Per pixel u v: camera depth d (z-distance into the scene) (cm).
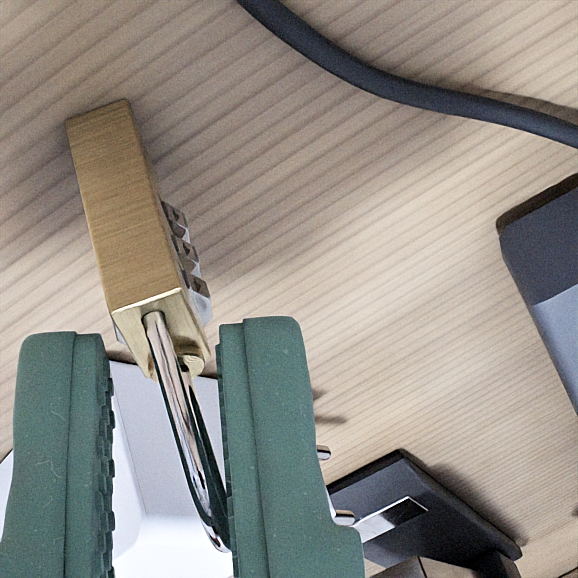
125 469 19.1
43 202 16.6
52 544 10.8
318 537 11.0
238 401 12.5
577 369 21.7
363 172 18.7
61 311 19.2
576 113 19.2
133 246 13.7
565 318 20.3
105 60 14.6
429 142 18.6
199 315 15.2
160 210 14.4
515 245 20.7
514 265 20.6
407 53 16.5
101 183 14.4
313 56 15.3
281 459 11.8
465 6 16.0
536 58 17.5
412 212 20.2
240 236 19.1
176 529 19.1
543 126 18.1
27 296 18.5
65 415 12.2
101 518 11.9
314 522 11.2
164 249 13.6
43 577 10.5
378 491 30.2
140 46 14.6
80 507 11.3
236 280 20.2
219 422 21.8
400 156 18.6
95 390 12.6
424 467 31.5
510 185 20.5
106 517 11.9
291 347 13.1
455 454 31.4
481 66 17.3
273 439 12.0
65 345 13.0
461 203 20.5
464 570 34.6
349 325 23.0
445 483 33.3
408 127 18.0
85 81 14.8
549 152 20.0
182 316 13.8
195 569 20.7
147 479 19.3
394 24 15.9
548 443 33.5
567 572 50.7
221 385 13.5
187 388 14.2
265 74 15.9
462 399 28.2
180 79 15.4
